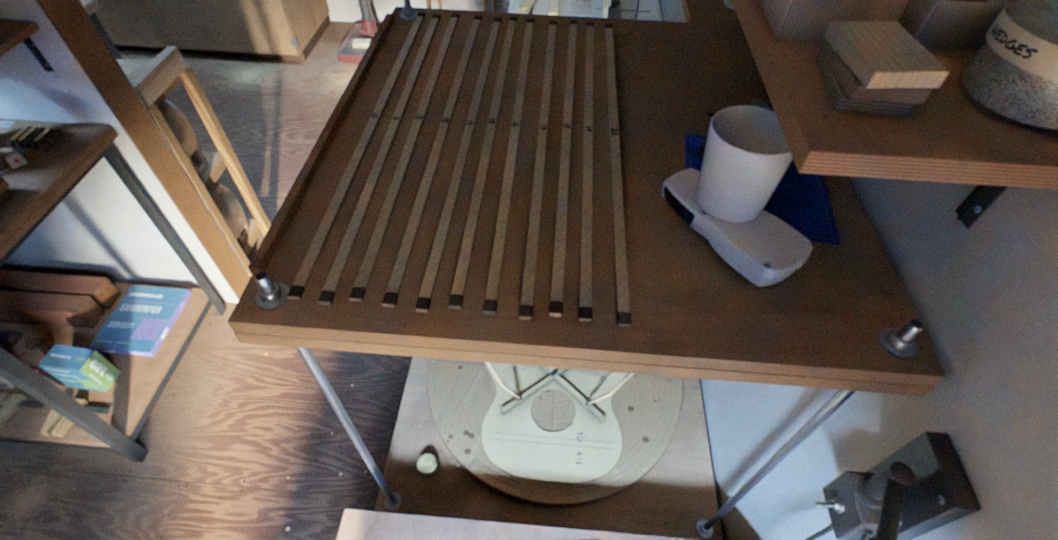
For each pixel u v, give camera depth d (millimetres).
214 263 2061
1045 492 404
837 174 352
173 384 2007
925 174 347
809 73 401
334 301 538
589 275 560
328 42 3699
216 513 1718
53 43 1381
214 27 3332
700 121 753
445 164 681
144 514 1711
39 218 1362
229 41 3397
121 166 1640
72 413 1528
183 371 2043
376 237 589
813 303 549
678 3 1841
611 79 811
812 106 372
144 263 2091
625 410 1182
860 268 581
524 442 1126
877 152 340
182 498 1745
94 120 1565
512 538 866
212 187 2150
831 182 673
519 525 879
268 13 3236
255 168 2820
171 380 2017
